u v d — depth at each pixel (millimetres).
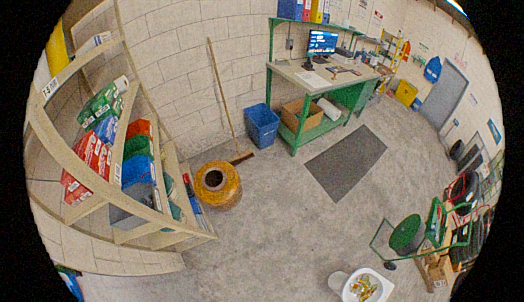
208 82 1206
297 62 1384
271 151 1812
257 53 1239
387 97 2928
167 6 541
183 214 803
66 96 233
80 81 358
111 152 316
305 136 1737
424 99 2397
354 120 2226
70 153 113
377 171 1622
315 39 1196
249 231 1245
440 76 1610
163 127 1119
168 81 979
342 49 1464
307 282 922
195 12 694
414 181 1472
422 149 1866
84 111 269
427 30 1194
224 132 1771
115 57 548
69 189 141
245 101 1606
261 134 1562
